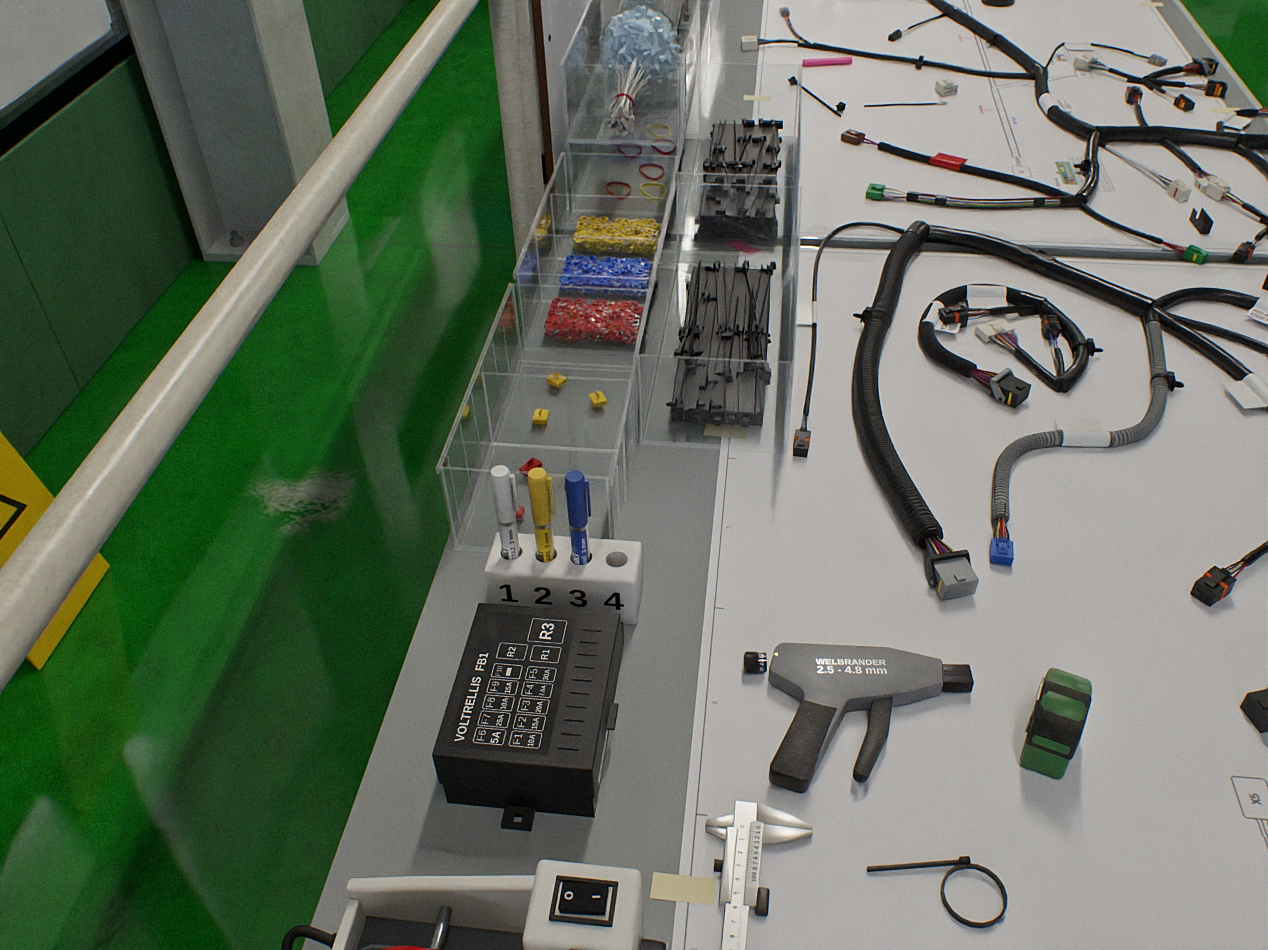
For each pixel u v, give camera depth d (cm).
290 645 209.8
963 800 78.2
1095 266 133.3
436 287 308.4
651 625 91.5
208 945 165.2
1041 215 143.4
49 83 248.8
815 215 144.9
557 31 144.1
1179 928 70.7
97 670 206.3
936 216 143.8
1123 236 138.7
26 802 184.9
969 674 84.8
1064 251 137.1
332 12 414.0
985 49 188.8
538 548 89.2
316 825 180.3
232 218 328.6
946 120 166.8
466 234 331.3
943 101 172.3
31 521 208.5
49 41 245.2
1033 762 78.8
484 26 471.3
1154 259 136.3
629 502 103.2
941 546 95.2
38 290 255.6
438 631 91.6
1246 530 98.2
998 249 134.3
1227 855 74.4
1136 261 134.0
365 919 69.8
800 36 194.1
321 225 68.0
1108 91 173.7
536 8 133.9
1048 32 194.3
